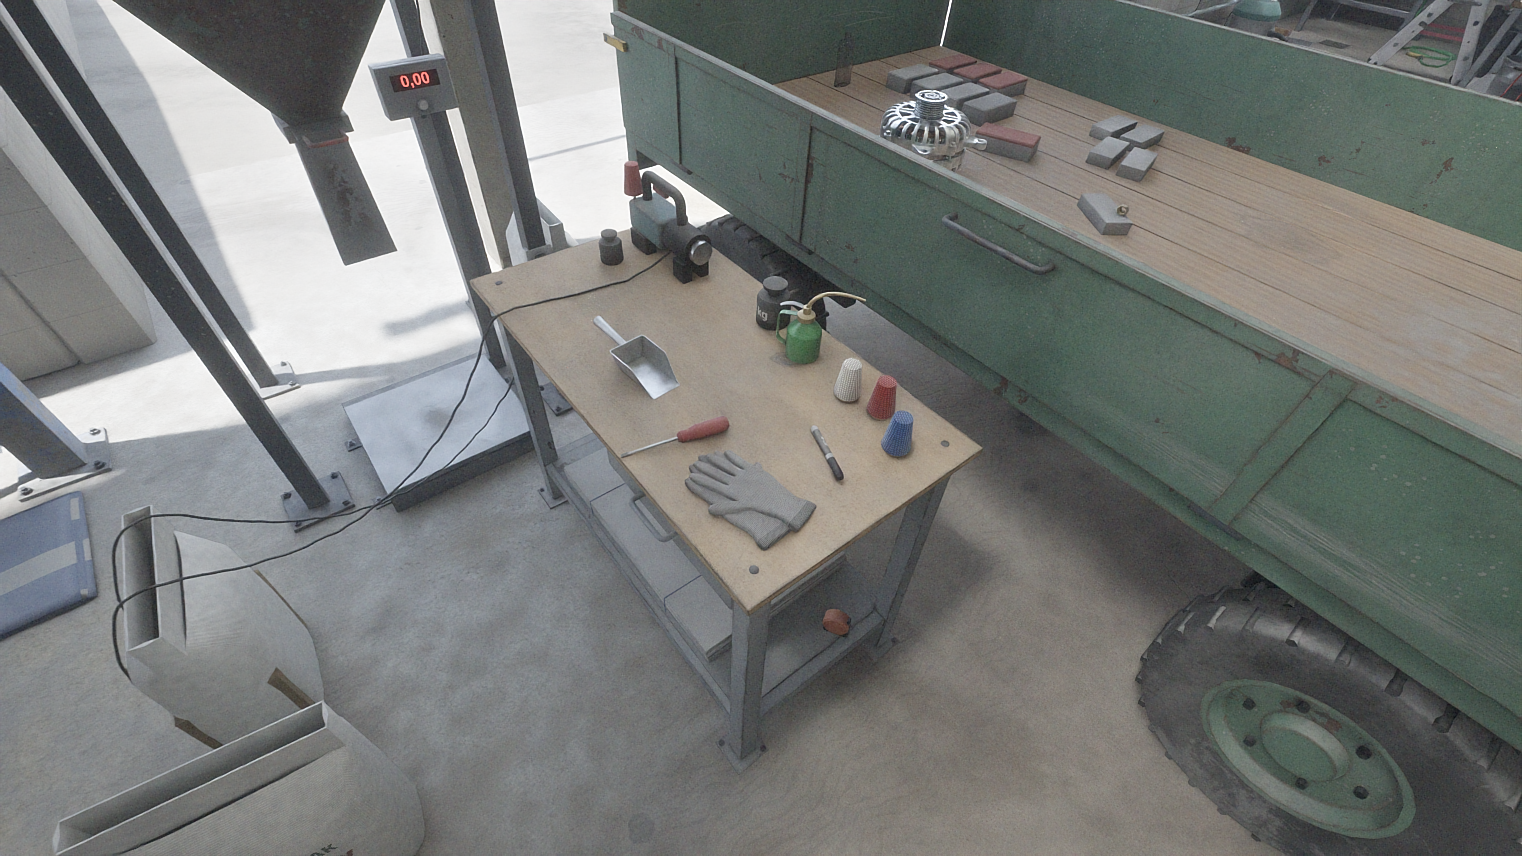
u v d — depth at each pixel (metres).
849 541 1.157
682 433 1.287
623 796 1.615
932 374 2.779
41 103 1.272
